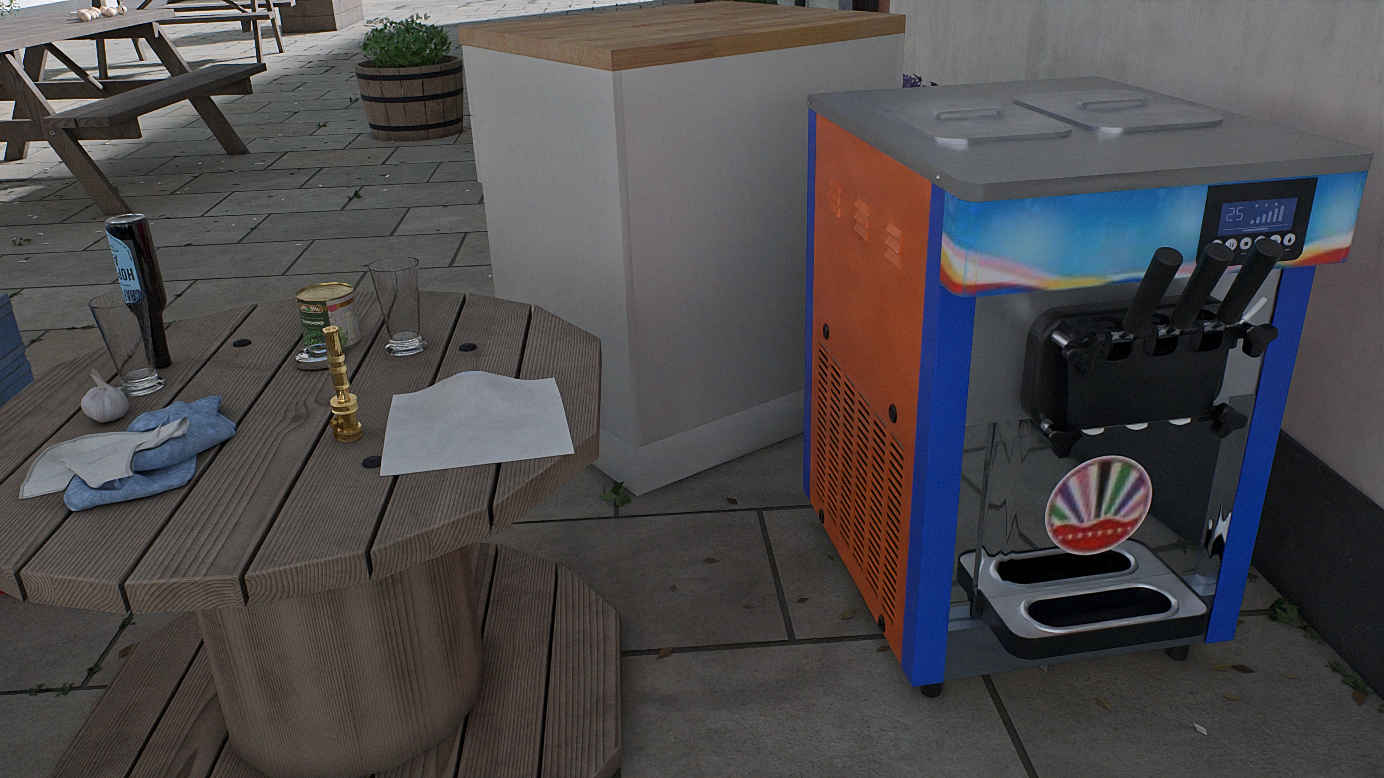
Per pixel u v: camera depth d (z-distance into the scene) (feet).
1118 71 8.054
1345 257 4.530
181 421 4.311
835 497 6.407
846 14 7.770
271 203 15.724
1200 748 5.192
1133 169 4.226
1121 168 4.247
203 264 13.048
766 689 5.685
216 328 5.723
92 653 6.153
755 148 7.207
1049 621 5.251
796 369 8.134
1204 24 6.827
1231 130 4.833
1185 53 7.078
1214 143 4.602
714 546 6.961
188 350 5.443
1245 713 5.401
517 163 7.701
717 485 7.690
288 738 4.908
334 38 36.638
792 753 5.253
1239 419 4.673
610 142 6.599
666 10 8.536
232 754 5.188
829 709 5.529
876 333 5.351
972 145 4.725
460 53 31.588
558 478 4.268
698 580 6.618
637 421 7.363
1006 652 5.383
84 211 15.660
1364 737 5.223
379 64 19.459
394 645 4.857
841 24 7.304
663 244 7.009
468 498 3.978
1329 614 5.847
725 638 6.088
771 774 5.131
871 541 5.818
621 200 6.704
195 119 22.598
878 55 7.598
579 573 6.730
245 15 28.504
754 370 7.873
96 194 15.260
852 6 17.323
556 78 6.923
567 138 7.018
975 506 5.078
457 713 5.303
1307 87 5.829
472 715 5.384
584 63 6.597
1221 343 4.485
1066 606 5.281
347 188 16.431
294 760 4.962
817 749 5.272
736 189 7.223
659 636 6.124
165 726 5.385
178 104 24.533
